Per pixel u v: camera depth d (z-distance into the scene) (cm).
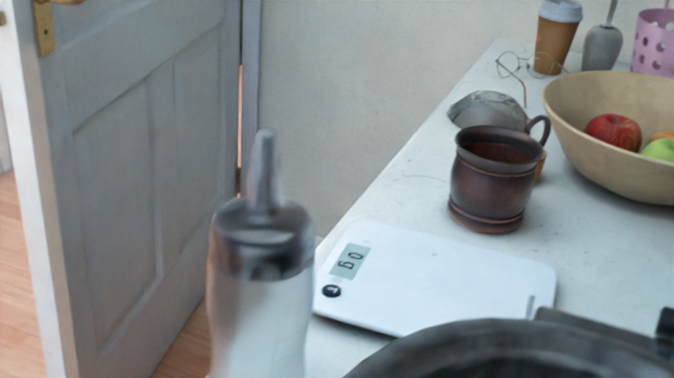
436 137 103.8
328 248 77.6
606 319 71.1
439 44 178.8
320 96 198.2
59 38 116.3
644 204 91.8
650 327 70.6
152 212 167.1
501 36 172.1
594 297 74.0
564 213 88.2
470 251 76.1
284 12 191.3
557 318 43.6
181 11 159.3
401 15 179.3
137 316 167.0
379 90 190.5
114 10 133.6
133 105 146.6
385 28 182.4
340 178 207.4
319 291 68.2
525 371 41.2
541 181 94.8
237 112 209.2
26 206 121.0
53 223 124.7
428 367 39.7
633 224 87.3
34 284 129.3
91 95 129.1
